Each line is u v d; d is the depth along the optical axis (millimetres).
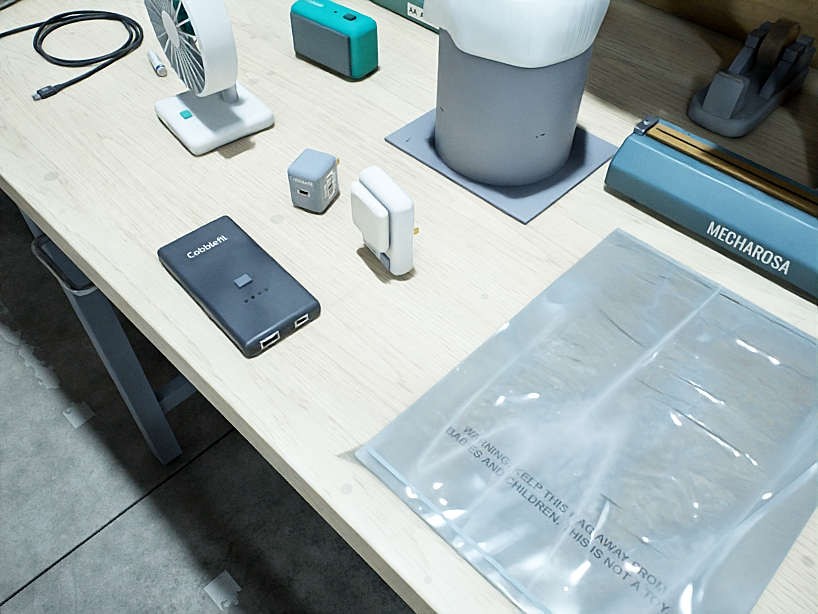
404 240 525
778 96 690
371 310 533
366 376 493
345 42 710
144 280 554
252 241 562
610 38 808
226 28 579
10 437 1484
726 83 648
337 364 500
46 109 710
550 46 515
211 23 570
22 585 1280
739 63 703
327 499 432
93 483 1414
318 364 500
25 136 680
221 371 496
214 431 1494
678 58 779
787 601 392
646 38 808
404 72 758
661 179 582
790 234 532
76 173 642
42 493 1400
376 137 680
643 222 600
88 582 1284
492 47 524
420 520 423
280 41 802
